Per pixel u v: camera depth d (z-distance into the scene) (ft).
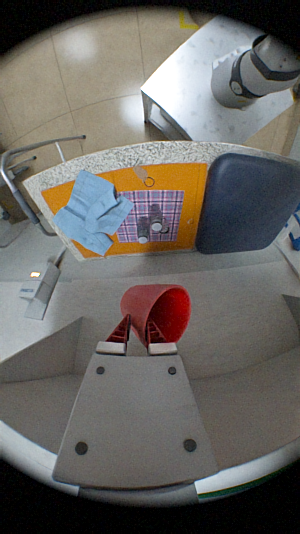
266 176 0.747
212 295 1.326
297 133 1.588
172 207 1.173
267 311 1.082
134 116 2.094
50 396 0.366
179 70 0.529
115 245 1.570
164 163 0.863
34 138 2.012
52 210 1.093
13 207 3.491
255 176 0.764
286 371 0.417
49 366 0.648
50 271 1.516
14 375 0.374
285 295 1.103
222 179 0.826
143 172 0.895
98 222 1.173
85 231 1.235
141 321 0.457
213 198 0.970
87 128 2.178
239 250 1.521
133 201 1.109
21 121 1.548
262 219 1.091
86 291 1.507
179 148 0.768
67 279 1.641
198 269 1.578
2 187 2.767
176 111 0.855
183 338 1.071
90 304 1.384
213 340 1.015
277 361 0.630
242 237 1.315
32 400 0.275
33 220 1.309
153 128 2.346
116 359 0.266
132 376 0.223
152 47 0.844
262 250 1.663
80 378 0.770
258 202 0.941
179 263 1.673
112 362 0.255
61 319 1.259
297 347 0.710
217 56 0.370
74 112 1.804
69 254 2.013
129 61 1.075
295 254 1.445
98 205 1.027
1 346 0.941
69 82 1.222
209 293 1.347
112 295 1.449
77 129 2.147
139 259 1.785
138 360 0.271
